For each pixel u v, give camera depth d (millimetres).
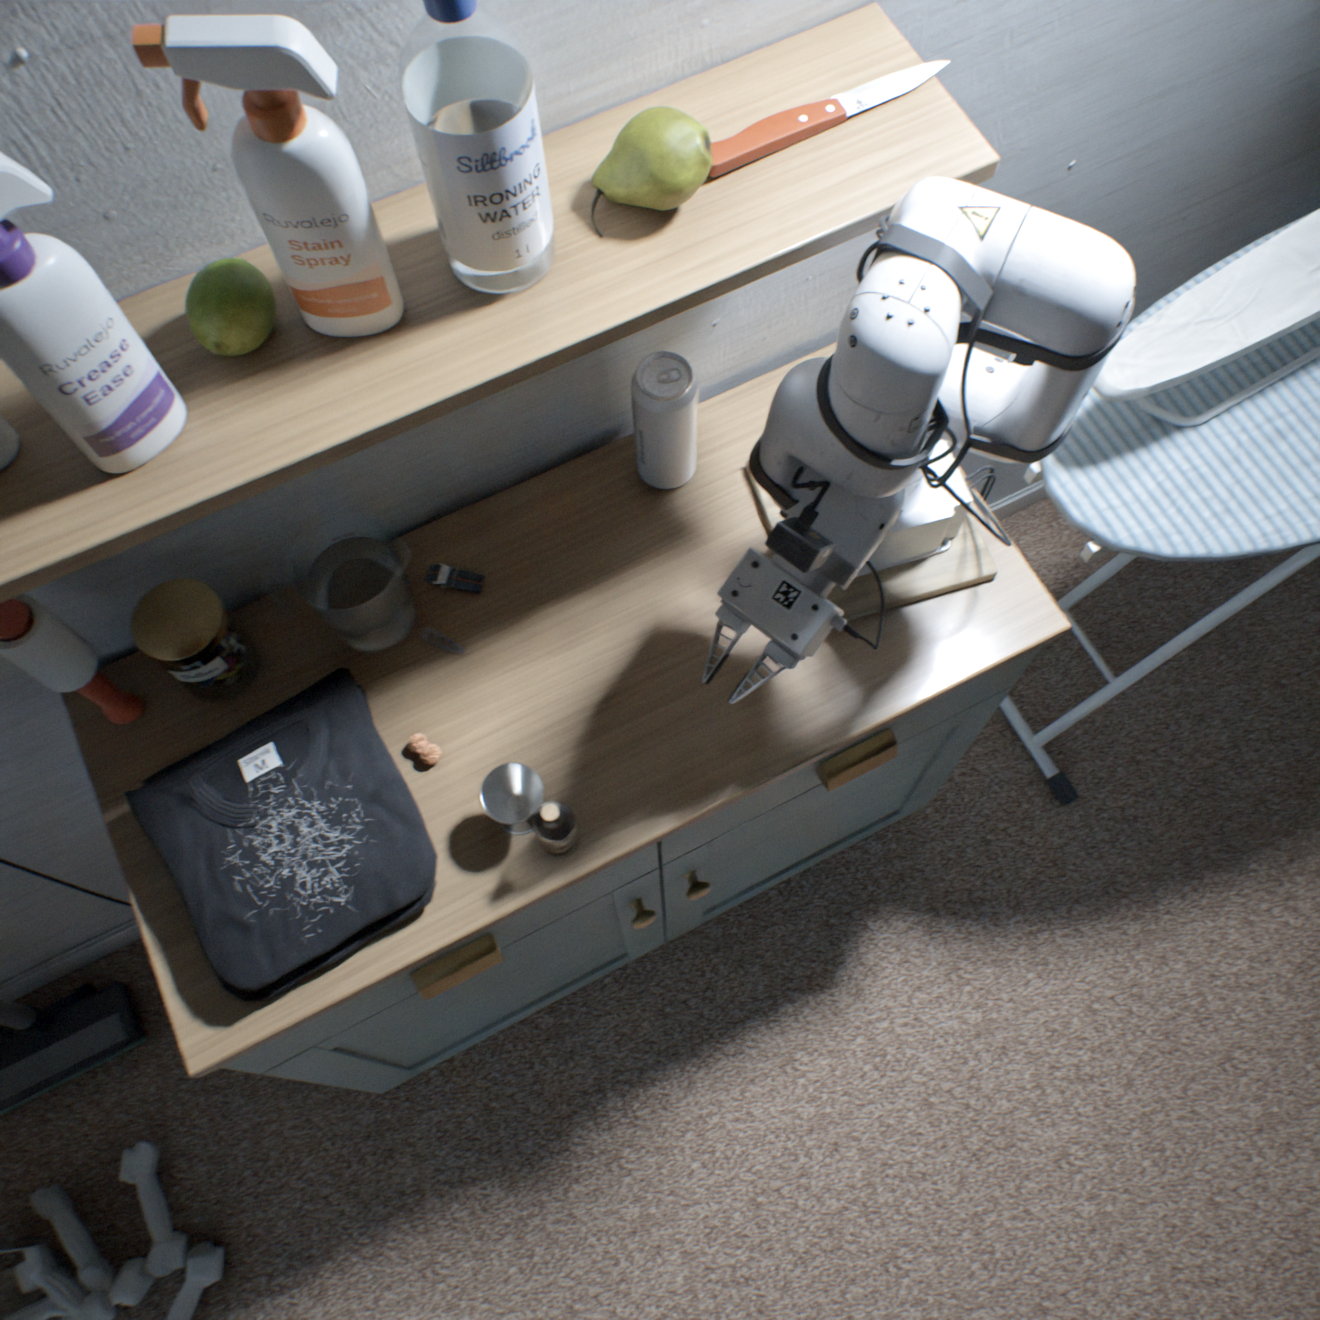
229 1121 1820
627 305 850
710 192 888
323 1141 1807
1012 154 1234
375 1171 1791
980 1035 1851
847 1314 1712
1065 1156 1786
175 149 781
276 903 1061
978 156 897
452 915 1116
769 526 1260
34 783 1379
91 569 1101
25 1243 1713
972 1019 1860
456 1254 1748
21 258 644
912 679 1199
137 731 1189
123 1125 1821
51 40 689
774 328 1299
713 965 1896
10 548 782
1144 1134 1796
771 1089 1826
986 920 1917
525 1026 1865
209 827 1091
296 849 1077
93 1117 1826
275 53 638
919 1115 1809
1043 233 787
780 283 1232
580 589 1242
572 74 879
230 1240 1760
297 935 1062
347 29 766
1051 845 1962
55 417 741
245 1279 1741
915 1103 1816
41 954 1818
